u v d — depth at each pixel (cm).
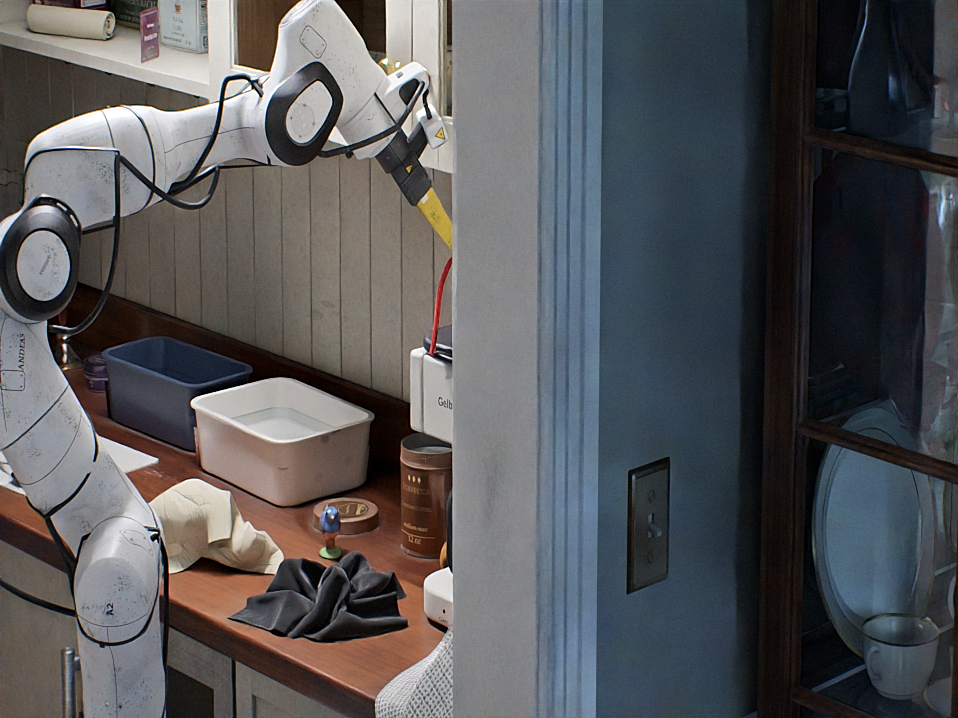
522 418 302.2
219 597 377.7
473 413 308.5
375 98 346.0
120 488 337.5
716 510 326.1
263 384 437.5
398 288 425.0
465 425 309.9
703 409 321.6
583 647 309.3
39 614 411.3
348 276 434.3
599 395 307.7
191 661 379.7
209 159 349.7
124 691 334.5
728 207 319.8
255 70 394.7
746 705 335.8
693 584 324.9
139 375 443.3
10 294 323.8
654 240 310.9
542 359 299.3
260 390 437.2
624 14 301.8
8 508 411.9
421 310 421.4
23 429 328.2
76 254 326.3
